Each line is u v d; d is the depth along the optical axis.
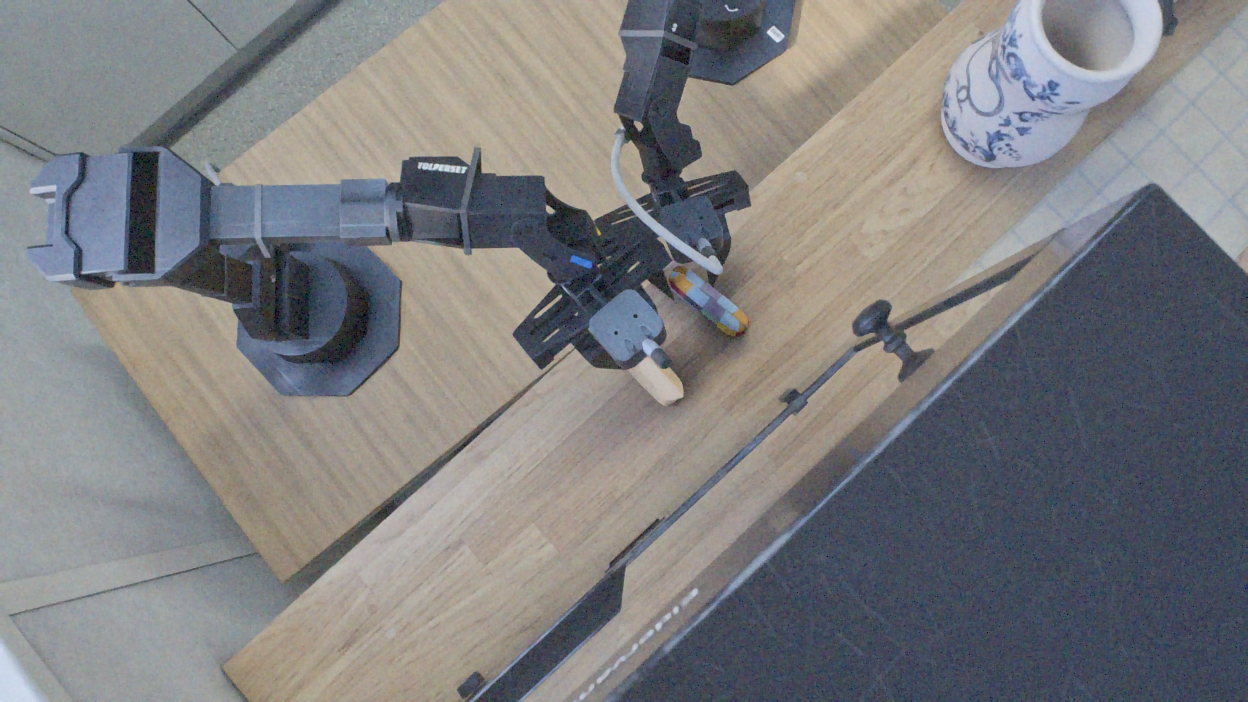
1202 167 0.922
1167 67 0.938
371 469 1.022
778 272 0.912
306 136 1.076
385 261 1.054
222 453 1.026
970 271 0.910
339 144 1.074
